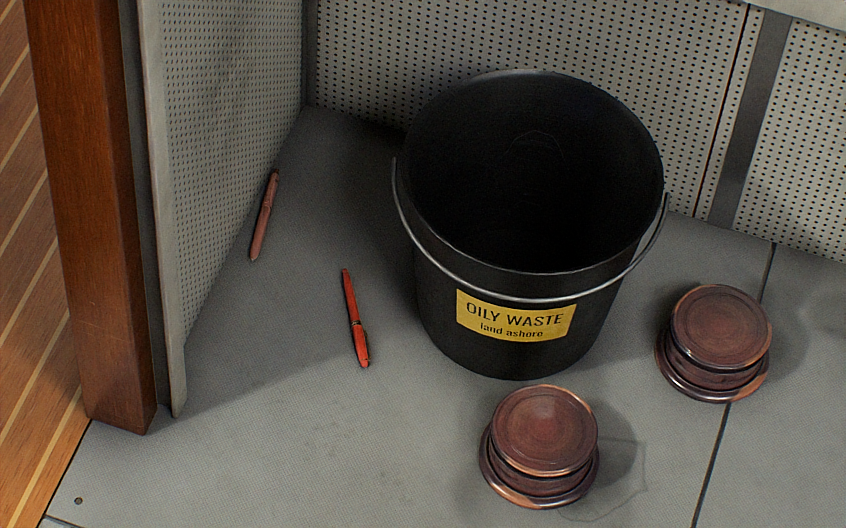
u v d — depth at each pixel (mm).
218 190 2128
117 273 1863
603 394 2174
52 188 1786
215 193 2120
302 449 2110
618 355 2206
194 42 1874
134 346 1965
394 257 2270
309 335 2199
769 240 2314
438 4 2188
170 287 1938
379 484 2090
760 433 2154
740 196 2269
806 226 2272
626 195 2139
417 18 2217
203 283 2184
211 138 2038
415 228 2049
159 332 2015
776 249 2310
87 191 1771
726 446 2142
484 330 2084
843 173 2180
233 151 2141
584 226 2240
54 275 2228
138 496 2063
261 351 2182
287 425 2127
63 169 1756
